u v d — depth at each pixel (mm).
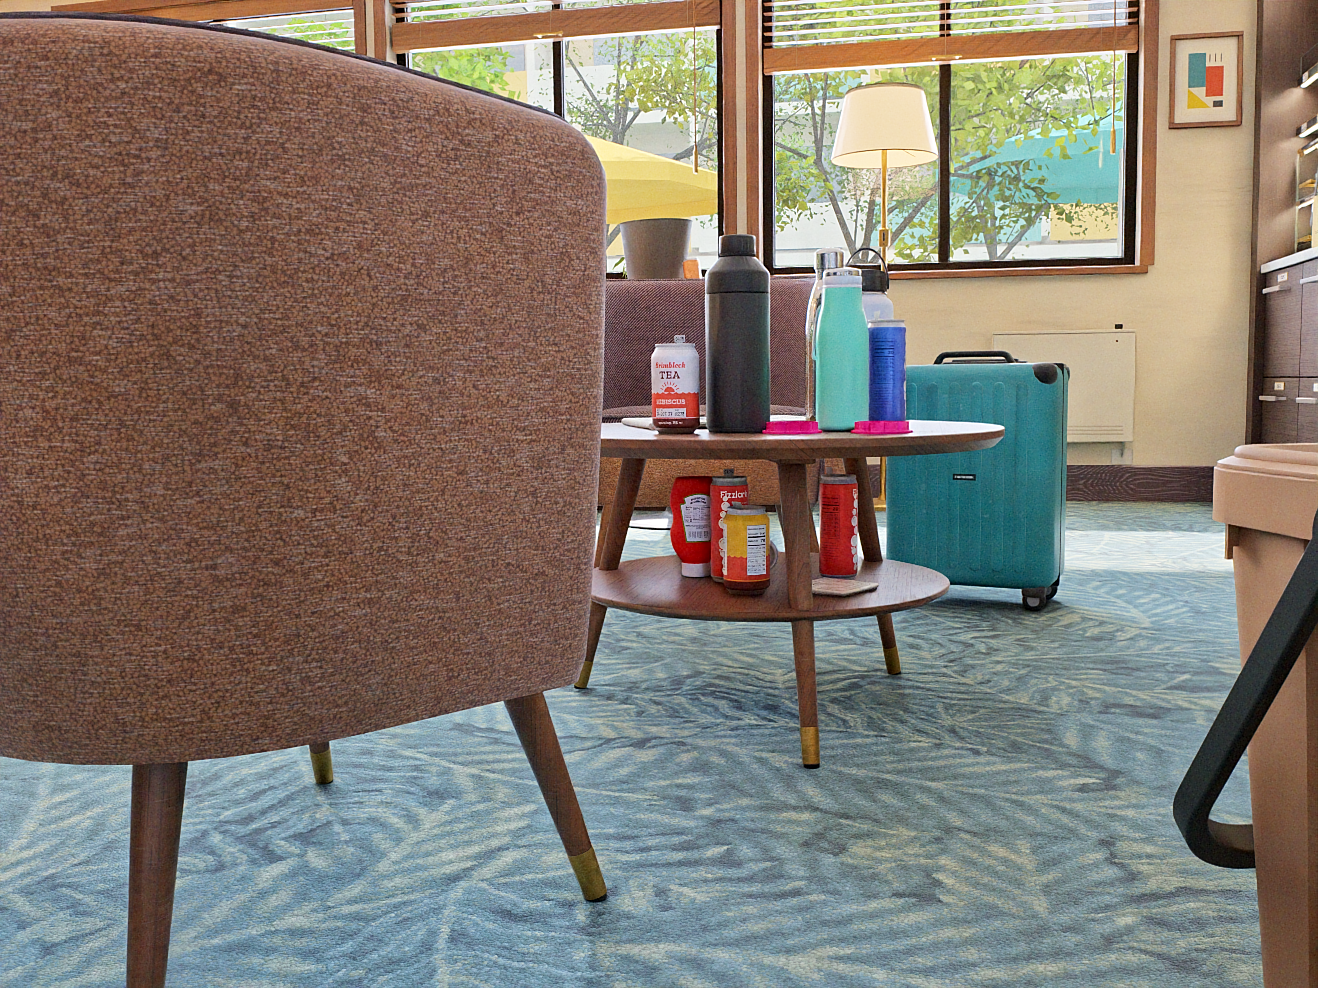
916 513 2672
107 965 1053
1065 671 2067
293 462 847
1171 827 1346
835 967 1038
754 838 1335
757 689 1977
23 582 823
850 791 1482
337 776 1562
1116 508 4577
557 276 977
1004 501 2581
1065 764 1572
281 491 846
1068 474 4869
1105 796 1449
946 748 1648
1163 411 4782
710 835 1345
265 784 1533
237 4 5473
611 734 1736
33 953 1075
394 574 912
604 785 1517
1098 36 4719
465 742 1705
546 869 1256
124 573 820
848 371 1646
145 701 843
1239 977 1006
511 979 1024
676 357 1637
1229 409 4728
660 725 1778
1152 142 4681
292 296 829
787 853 1291
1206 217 4678
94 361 791
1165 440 4791
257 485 837
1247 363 4698
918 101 4464
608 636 2402
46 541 814
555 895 1192
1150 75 4659
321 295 840
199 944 1092
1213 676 2016
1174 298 4732
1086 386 4752
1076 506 4665
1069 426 4779
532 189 951
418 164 877
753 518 1691
